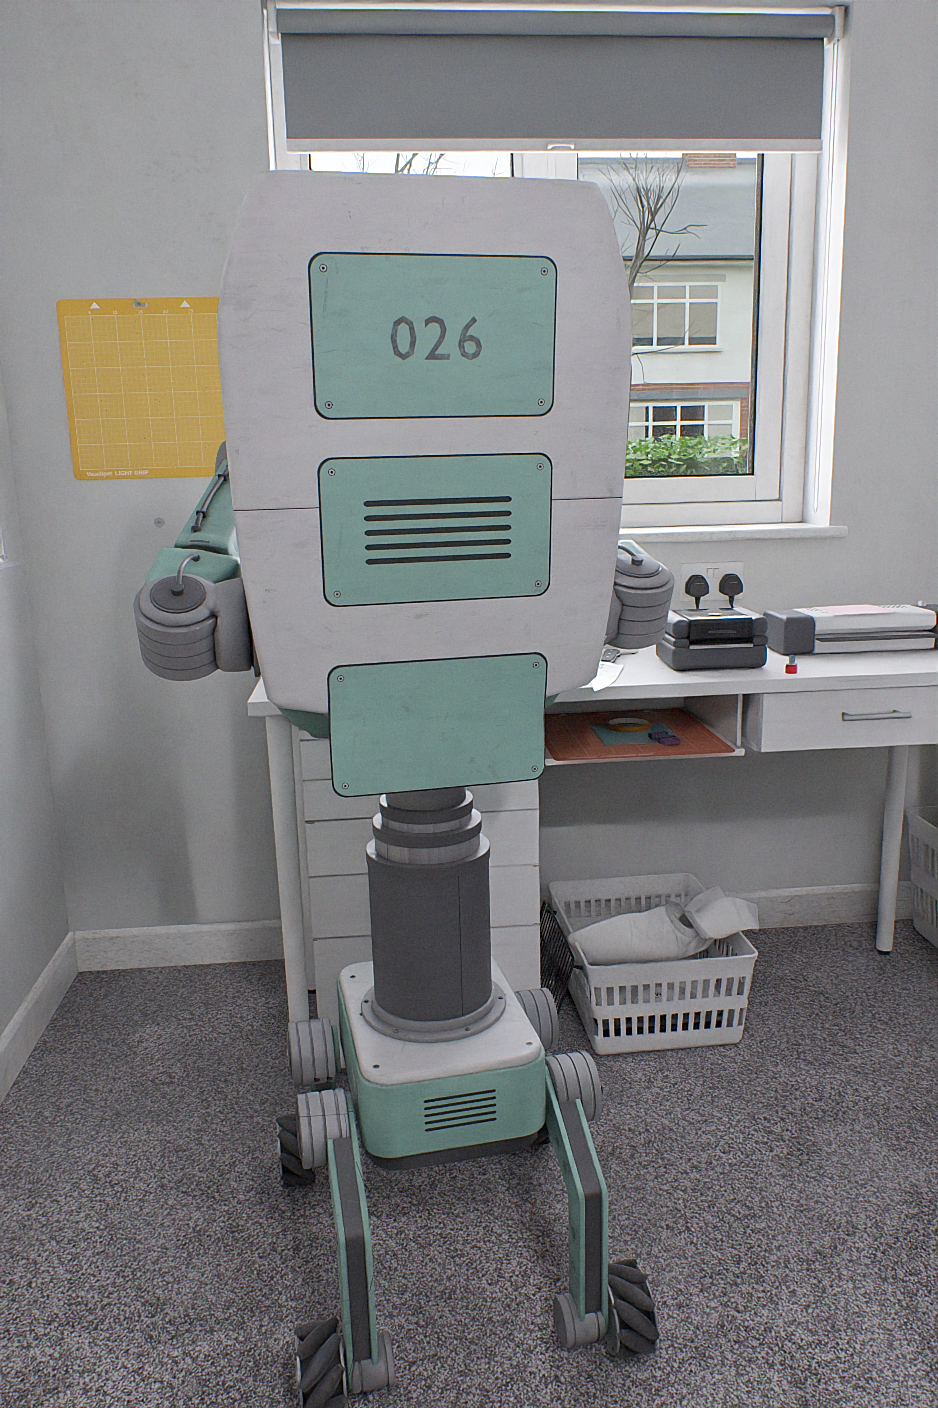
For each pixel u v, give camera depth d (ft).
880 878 7.757
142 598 3.994
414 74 6.971
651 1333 4.220
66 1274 4.901
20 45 6.555
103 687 7.509
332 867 6.119
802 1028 6.869
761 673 6.173
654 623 4.435
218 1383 4.284
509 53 6.993
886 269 7.336
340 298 3.430
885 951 7.836
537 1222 5.165
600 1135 5.833
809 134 7.275
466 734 4.045
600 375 3.722
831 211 7.418
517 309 3.570
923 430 7.616
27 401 7.033
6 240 6.800
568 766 7.955
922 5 6.967
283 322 3.424
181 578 4.017
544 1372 4.302
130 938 7.906
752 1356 4.349
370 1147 4.224
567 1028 6.951
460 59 6.975
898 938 8.117
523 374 3.648
